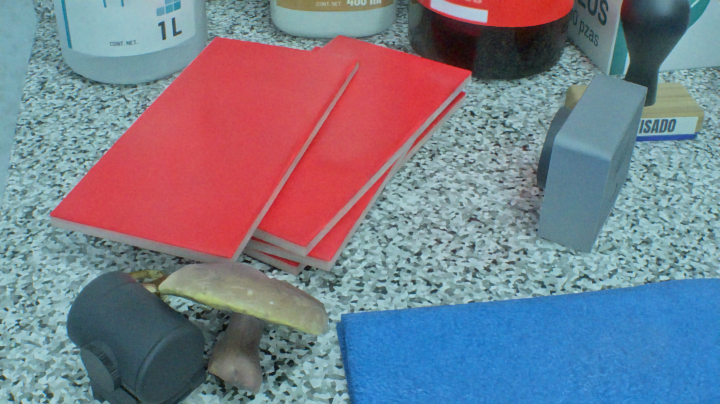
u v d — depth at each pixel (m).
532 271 0.329
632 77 0.391
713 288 0.314
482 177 0.377
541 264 0.332
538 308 0.304
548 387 0.276
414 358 0.284
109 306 0.255
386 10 0.467
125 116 0.410
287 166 0.336
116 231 0.304
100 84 0.434
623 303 0.306
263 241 0.321
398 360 0.283
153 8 0.407
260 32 0.482
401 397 0.271
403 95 0.392
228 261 0.295
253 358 0.271
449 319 0.299
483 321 0.298
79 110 0.414
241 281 0.255
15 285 0.316
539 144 0.398
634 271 0.330
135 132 0.352
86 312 0.256
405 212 0.356
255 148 0.344
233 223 0.307
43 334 0.297
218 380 0.283
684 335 0.294
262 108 0.368
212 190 0.322
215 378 0.284
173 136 0.350
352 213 0.334
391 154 0.356
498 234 0.346
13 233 0.340
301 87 0.383
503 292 0.320
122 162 0.335
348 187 0.336
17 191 0.362
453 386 0.276
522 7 0.411
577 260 0.335
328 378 0.286
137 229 0.303
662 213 0.359
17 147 0.388
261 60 0.402
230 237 0.301
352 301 0.315
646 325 0.297
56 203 0.356
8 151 0.563
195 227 0.305
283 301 0.255
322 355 0.294
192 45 0.437
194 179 0.327
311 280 0.323
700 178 0.380
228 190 0.322
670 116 0.393
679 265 0.333
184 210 0.312
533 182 0.375
